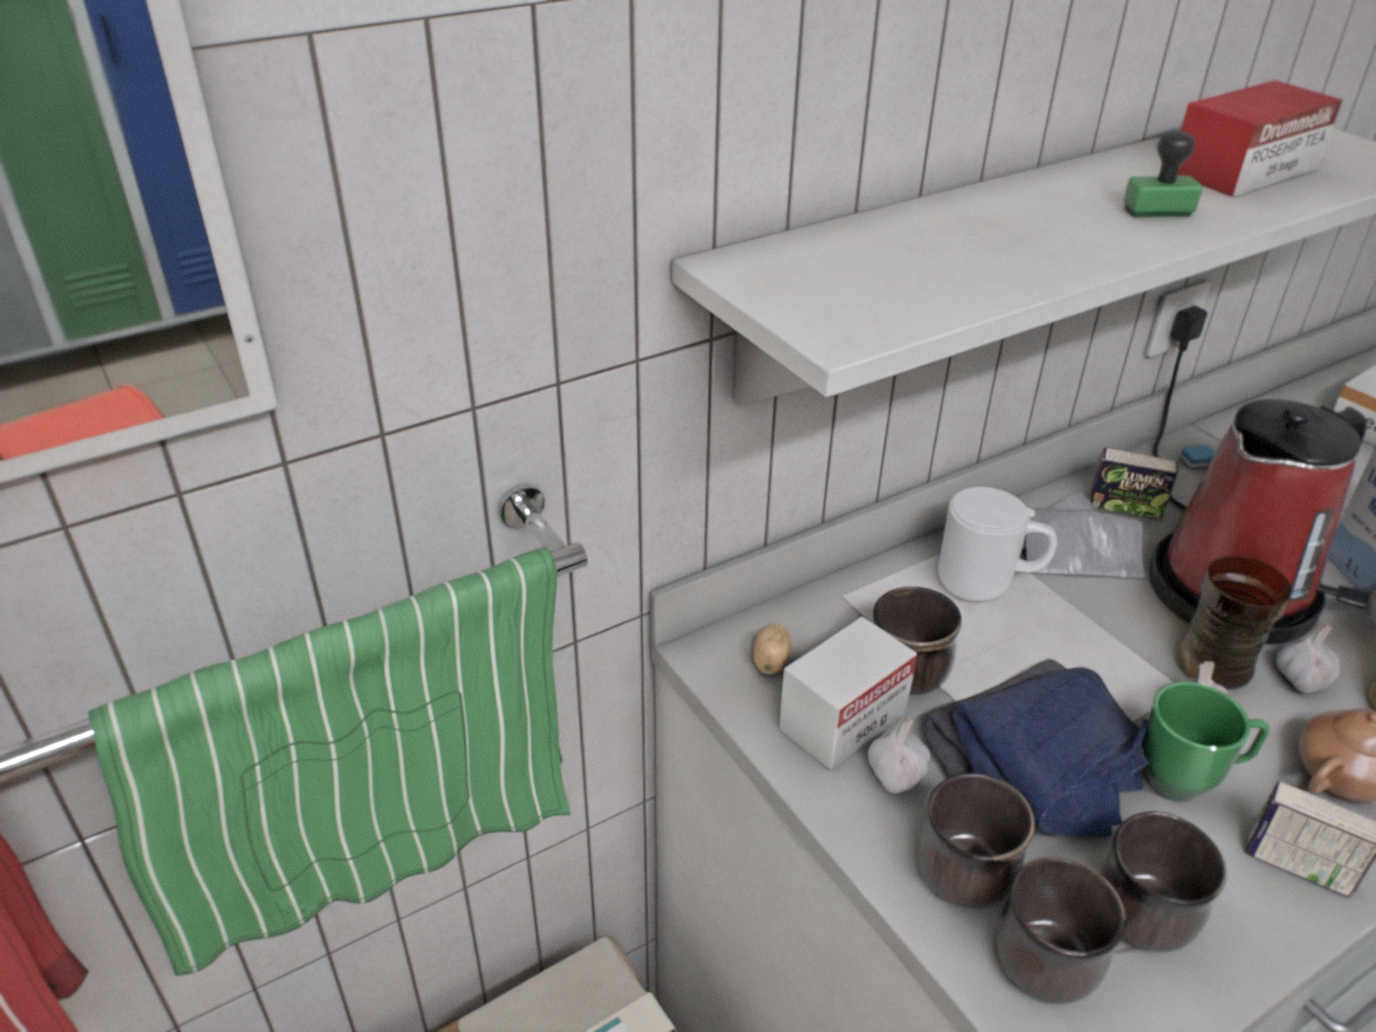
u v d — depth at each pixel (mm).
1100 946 897
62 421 735
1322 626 1134
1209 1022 876
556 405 973
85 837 952
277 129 732
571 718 1208
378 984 1275
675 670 1172
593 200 885
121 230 693
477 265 862
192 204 707
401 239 818
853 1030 1083
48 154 651
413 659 898
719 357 1045
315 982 1214
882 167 1027
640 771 1326
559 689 1172
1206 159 1085
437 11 749
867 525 1283
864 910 972
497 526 1010
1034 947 847
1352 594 1217
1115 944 839
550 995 1279
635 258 937
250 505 867
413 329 861
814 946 1099
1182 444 1518
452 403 916
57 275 687
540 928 1390
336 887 995
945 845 911
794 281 922
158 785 827
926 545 1340
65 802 923
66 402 730
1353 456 1115
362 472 905
